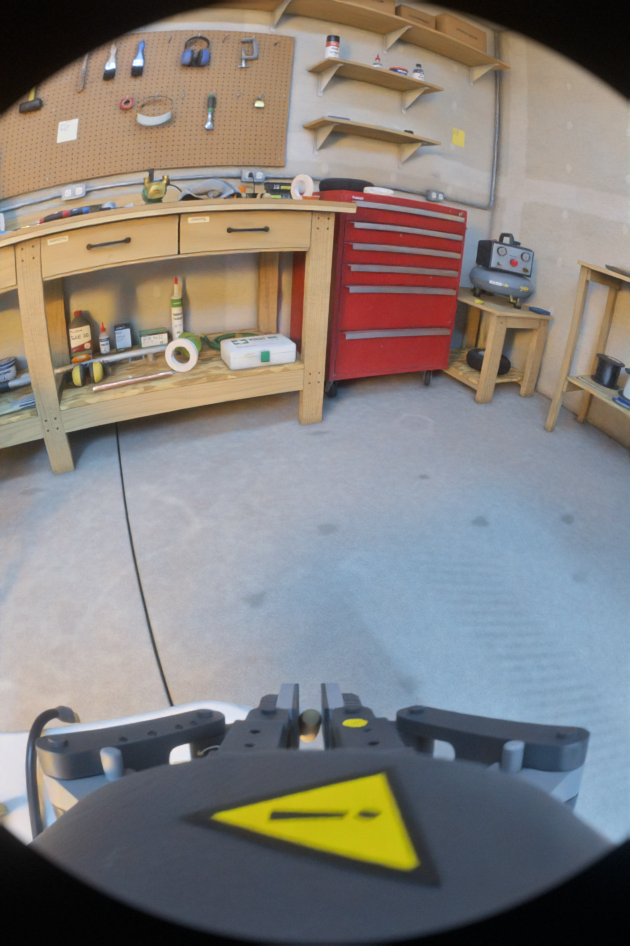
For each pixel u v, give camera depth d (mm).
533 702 795
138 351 1580
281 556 1179
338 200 1491
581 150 1511
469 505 1417
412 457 1653
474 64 1533
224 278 1894
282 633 964
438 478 1543
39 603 931
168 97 1231
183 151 1432
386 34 1327
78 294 1605
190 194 1210
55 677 763
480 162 2044
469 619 1014
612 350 1845
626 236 1523
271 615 1007
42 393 1246
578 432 1976
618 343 1797
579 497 1487
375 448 1693
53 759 62
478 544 1255
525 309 2059
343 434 1771
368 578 1128
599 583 1105
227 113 1395
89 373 1487
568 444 1851
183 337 1639
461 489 1493
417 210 1590
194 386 1514
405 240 1687
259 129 1504
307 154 1690
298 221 1340
